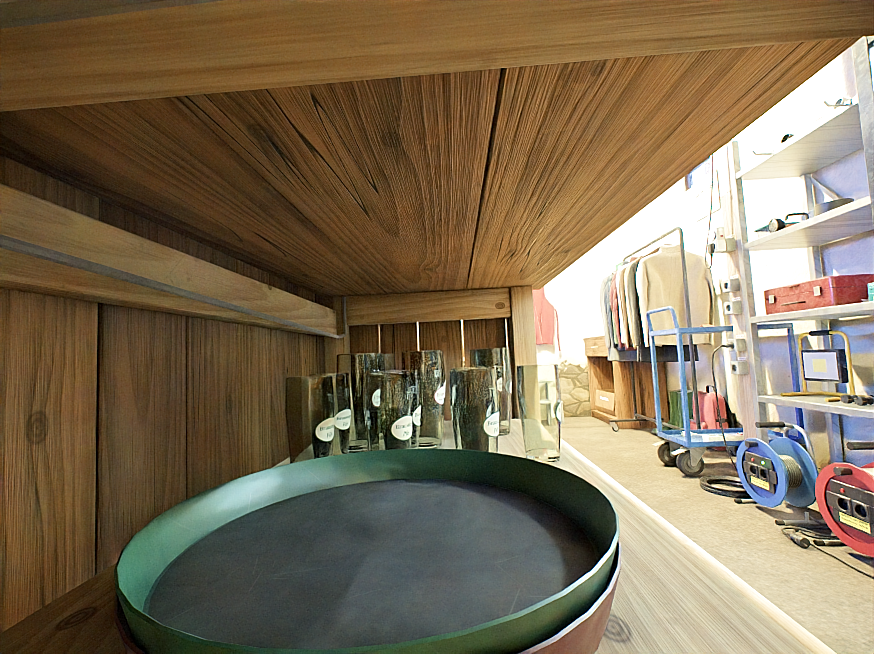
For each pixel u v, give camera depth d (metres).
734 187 2.145
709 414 2.813
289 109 0.287
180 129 0.305
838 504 1.385
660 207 3.931
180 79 0.140
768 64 0.263
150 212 0.464
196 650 0.172
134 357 0.450
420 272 0.858
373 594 0.256
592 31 0.127
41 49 0.124
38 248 0.282
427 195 0.451
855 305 1.534
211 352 0.593
